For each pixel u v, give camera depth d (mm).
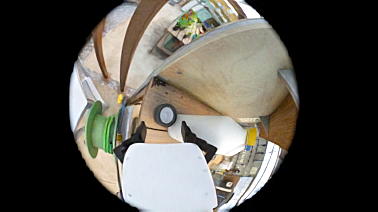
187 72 166
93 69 449
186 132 133
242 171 1278
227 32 64
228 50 88
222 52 95
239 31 52
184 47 158
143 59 983
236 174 1358
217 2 1159
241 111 363
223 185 1070
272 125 232
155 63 1124
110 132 248
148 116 206
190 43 145
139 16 82
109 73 641
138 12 70
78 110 99
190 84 216
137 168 50
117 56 695
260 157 1080
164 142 231
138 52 917
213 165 477
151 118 212
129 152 68
